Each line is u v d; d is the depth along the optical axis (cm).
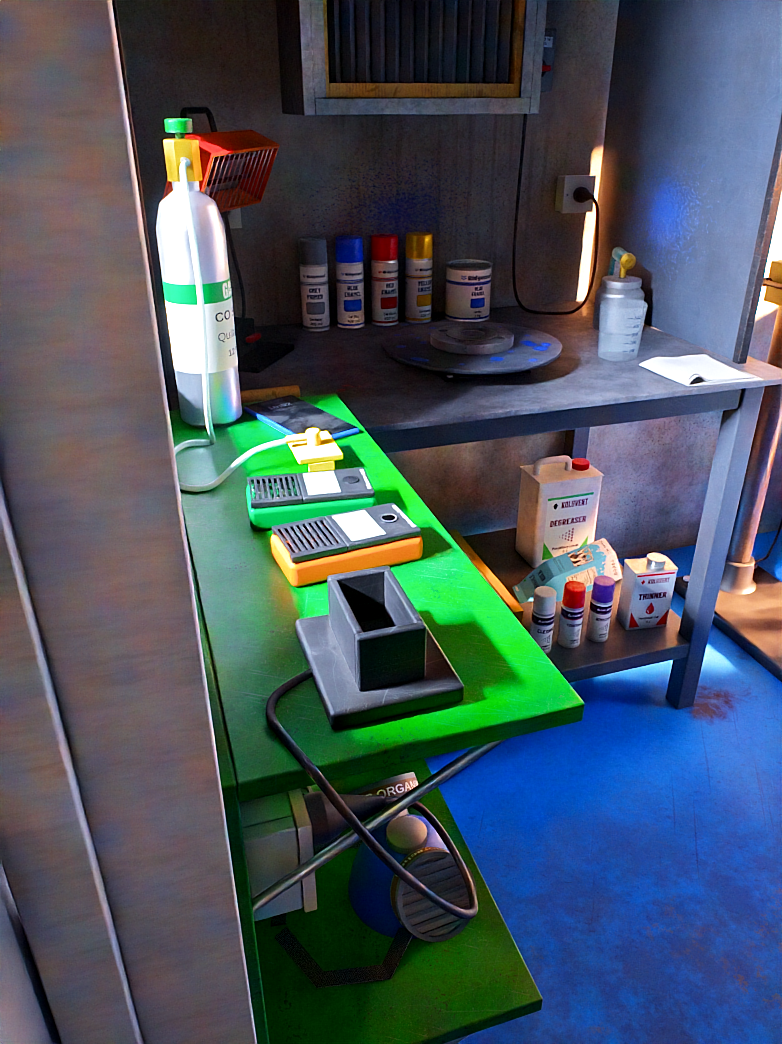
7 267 20.5
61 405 22.4
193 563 68.6
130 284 21.6
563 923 146.7
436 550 70.5
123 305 21.8
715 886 153.6
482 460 229.4
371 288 190.5
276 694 52.7
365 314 199.6
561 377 156.2
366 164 183.9
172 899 32.3
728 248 162.2
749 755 184.1
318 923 74.0
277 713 51.9
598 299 184.2
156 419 23.4
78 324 21.6
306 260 180.1
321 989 68.5
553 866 157.6
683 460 252.5
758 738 189.0
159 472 24.2
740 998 134.5
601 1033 129.5
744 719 194.7
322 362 165.3
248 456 84.3
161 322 185.5
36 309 21.1
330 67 154.7
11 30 18.4
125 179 20.4
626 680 207.8
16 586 23.1
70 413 22.6
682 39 166.0
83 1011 31.9
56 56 18.9
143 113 165.9
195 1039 36.8
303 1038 64.9
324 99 154.3
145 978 33.9
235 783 46.7
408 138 184.2
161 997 34.8
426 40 157.7
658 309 186.6
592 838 163.6
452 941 72.4
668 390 149.2
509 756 183.9
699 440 250.9
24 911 28.7
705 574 179.3
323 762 48.1
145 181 171.6
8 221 20.1
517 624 60.6
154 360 22.7
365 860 73.8
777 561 260.9
